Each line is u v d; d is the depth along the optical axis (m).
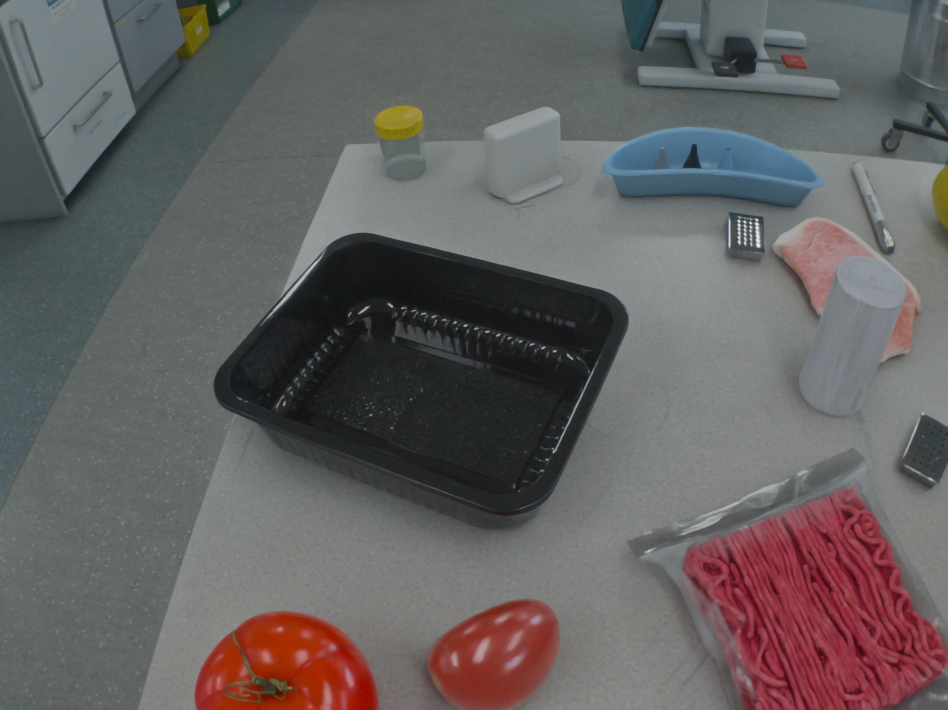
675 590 0.389
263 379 0.490
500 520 0.410
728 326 0.528
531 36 2.843
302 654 0.320
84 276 1.977
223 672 0.316
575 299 0.487
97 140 2.357
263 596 0.406
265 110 2.575
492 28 2.933
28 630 1.198
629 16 2.440
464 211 0.650
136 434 1.543
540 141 0.636
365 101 2.535
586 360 0.508
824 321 0.433
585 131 2.269
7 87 1.867
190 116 2.626
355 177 0.705
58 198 2.174
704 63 2.488
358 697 0.316
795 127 2.240
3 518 1.391
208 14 3.344
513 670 0.327
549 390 0.498
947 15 2.093
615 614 0.383
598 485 0.444
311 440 0.414
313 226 0.654
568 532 0.423
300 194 2.145
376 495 0.452
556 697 0.353
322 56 2.879
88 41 2.216
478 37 2.871
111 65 2.383
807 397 0.469
